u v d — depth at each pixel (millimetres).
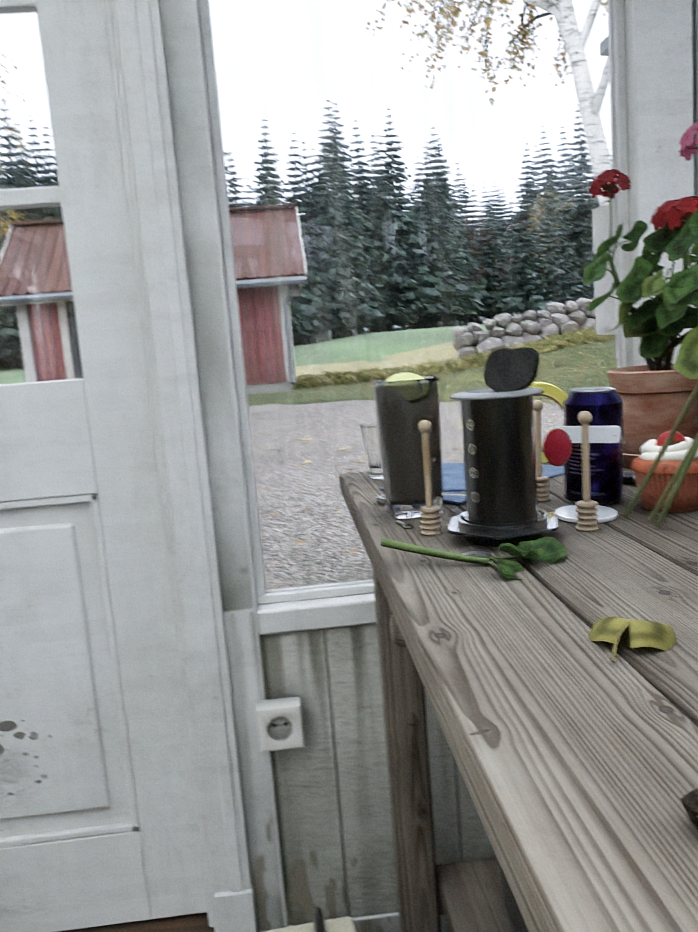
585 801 340
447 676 471
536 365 718
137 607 1336
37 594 1324
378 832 1374
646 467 806
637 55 1223
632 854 304
